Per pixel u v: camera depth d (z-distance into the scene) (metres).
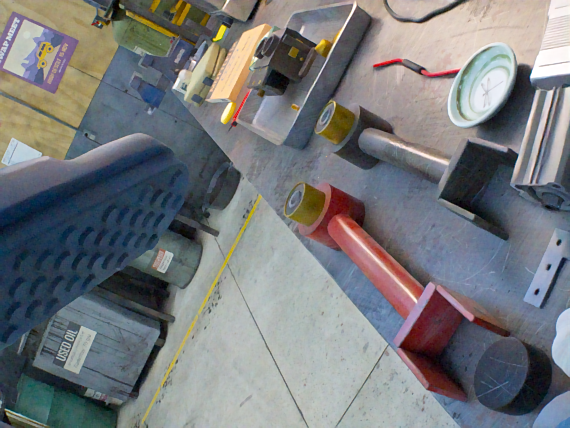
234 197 4.431
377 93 0.823
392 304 0.532
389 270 0.552
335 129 0.722
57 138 4.500
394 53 0.827
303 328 2.686
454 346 0.483
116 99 4.542
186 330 4.135
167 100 4.648
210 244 4.470
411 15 0.828
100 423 4.691
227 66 1.739
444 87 0.671
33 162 0.075
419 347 0.484
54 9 4.218
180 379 3.829
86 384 4.388
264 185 1.075
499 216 0.501
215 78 1.825
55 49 4.305
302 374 2.515
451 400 0.456
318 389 2.354
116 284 4.809
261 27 1.567
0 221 0.062
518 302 0.439
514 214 0.485
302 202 0.692
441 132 0.639
